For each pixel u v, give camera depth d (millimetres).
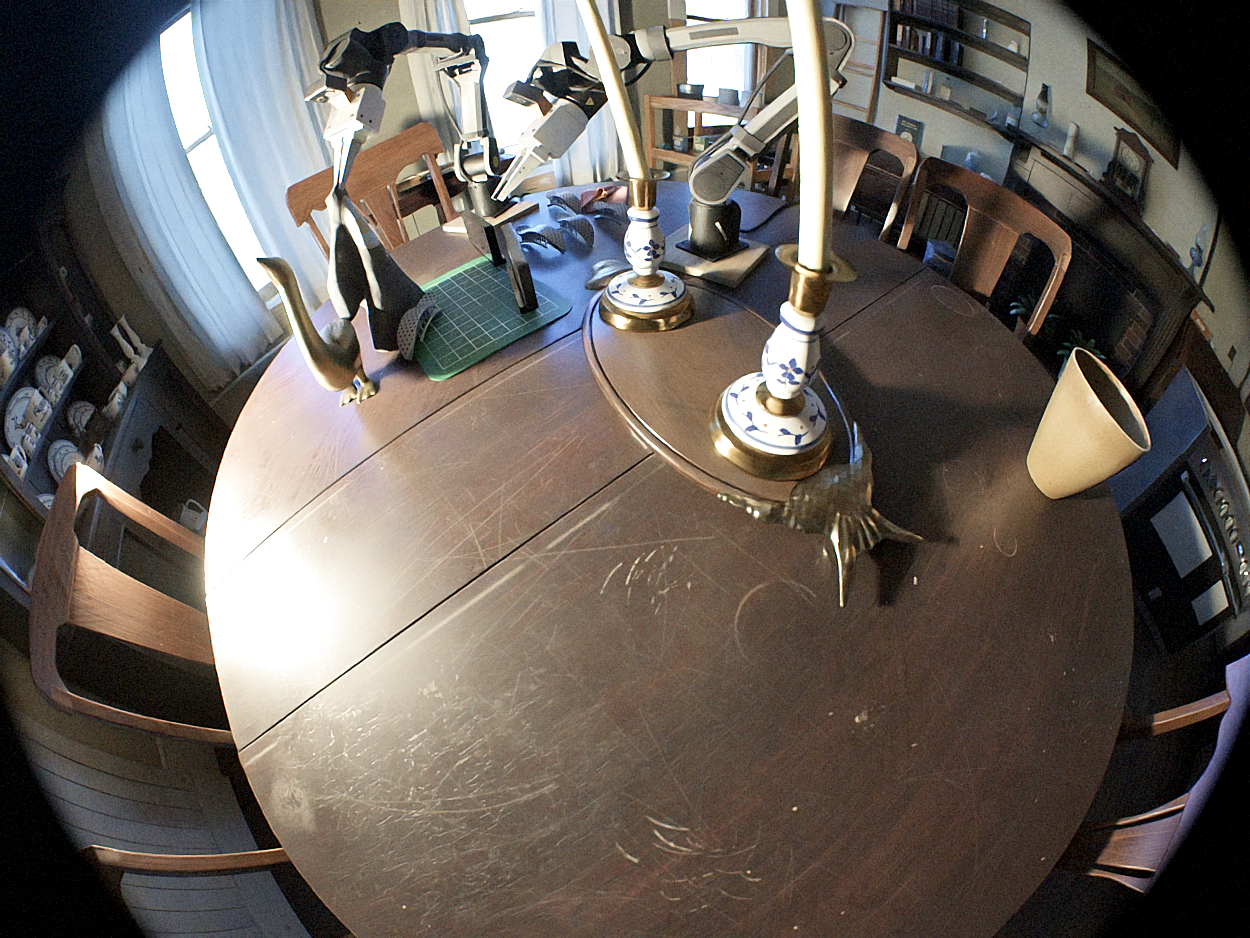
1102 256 905
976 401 407
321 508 376
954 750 217
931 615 281
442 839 213
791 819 214
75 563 175
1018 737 204
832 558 318
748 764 240
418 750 251
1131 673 630
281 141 809
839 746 238
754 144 398
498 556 338
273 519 372
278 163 877
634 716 265
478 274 603
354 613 313
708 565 323
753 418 338
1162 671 532
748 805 224
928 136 1628
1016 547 301
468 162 625
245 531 365
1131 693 584
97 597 206
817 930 156
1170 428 535
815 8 75
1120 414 229
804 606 299
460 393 448
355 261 419
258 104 590
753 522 341
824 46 94
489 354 479
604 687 278
